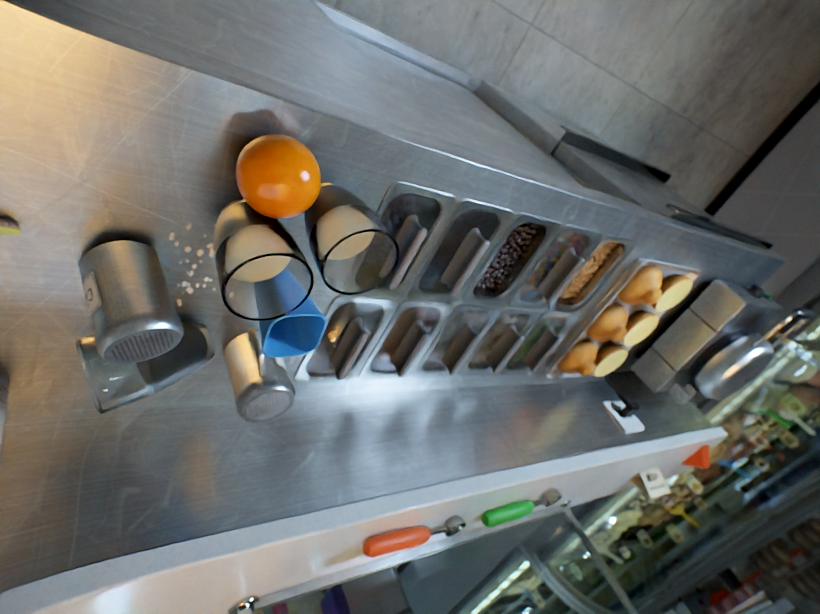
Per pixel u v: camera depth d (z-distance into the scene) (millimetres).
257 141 460
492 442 934
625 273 999
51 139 421
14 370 546
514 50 1623
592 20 1681
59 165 435
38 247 473
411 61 1358
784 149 2511
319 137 521
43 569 501
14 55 380
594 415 1176
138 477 598
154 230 510
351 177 570
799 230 2437
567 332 1064
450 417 933
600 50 1777
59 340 545
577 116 1935
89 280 462
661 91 2051
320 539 649
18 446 569
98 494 566
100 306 451
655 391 1260
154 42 434
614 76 1887
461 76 1454
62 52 388
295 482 685
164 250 529
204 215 523
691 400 1279
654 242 972
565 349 1086
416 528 764
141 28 506
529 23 1585
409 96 1009
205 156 484
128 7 535
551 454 990
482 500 840
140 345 464
